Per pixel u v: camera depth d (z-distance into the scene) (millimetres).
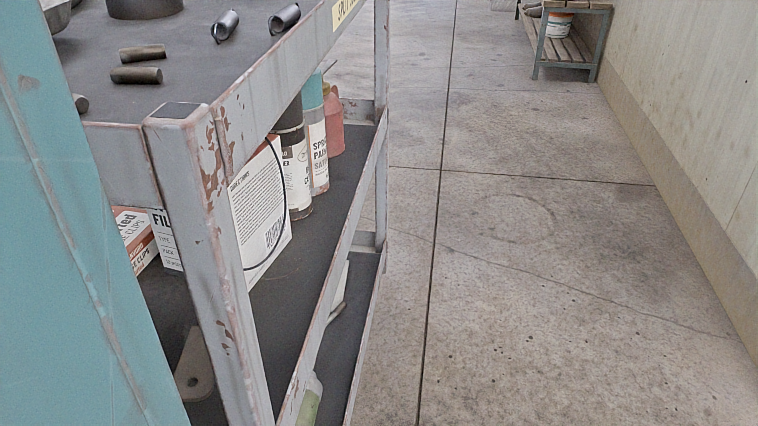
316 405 859
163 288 656
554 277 1476
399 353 1248
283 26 545
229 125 295
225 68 458
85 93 409
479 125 2319
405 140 2193
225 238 301
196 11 634
